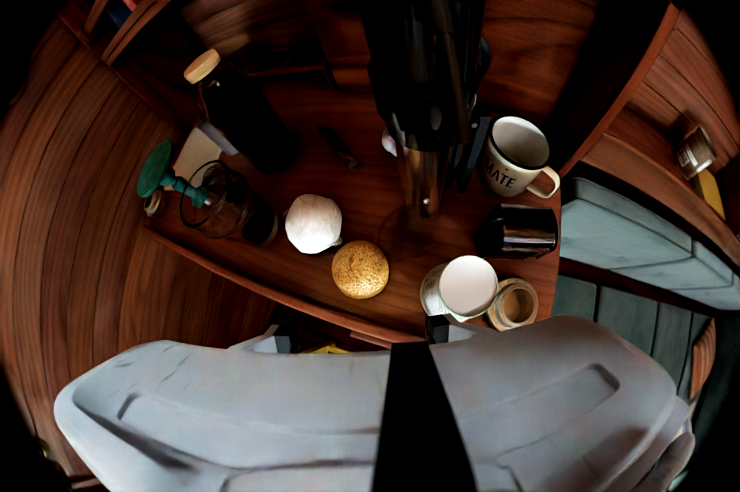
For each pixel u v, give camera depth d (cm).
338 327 117.3
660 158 21.3
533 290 25.2
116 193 35.2
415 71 10.4
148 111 37.0
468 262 20.2
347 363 7.1
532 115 32.0
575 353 5.4
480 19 7.5
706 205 12.1
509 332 7.9
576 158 24.6
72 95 14.1
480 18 7.4
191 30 35.1
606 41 11.2
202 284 71.8
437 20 6.4
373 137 38.0
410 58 9.6
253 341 10.1
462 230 31.5
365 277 28.5
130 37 14.9
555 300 63.5
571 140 24.6
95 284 31.4
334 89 43.3
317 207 29.7
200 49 41.5
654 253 28.6
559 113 28.1
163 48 30.8
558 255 27.9
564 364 5.1
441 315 12.6
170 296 58.0
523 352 6.3
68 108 14.5
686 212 17.8
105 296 34.5
